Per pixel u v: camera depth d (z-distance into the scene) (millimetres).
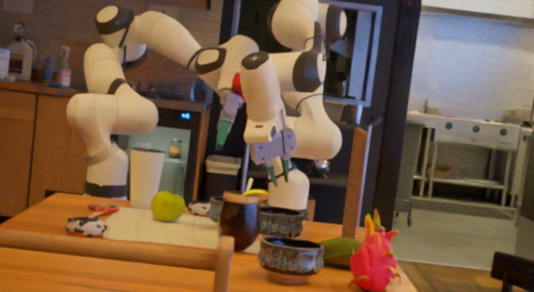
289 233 1919
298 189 2360
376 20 5628
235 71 2317
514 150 9316
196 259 714
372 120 5692
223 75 2329
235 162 5600
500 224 8018
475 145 9306
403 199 7252
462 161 10099
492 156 10008
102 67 2503
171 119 5142
